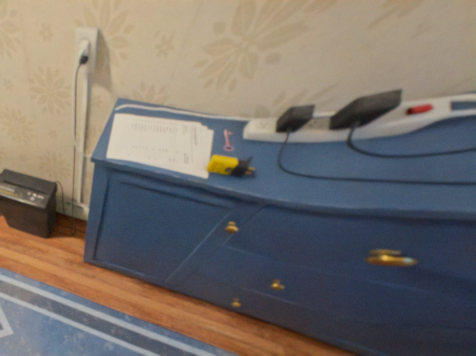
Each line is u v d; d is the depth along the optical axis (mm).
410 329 943
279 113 803
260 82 758
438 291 794
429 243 686
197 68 768
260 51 718
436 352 1016
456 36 713
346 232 693
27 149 1316
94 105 982
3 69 997
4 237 1583
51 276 1434
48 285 1401
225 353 1197
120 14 735
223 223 792
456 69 744
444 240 676
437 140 697
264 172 693
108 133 803
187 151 745
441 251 698
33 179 1340
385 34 702
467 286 765
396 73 742
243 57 729
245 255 877
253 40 707
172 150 750
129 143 773
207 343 1222
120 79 868
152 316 1303
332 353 1218
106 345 1234
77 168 1293
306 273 852
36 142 1253
